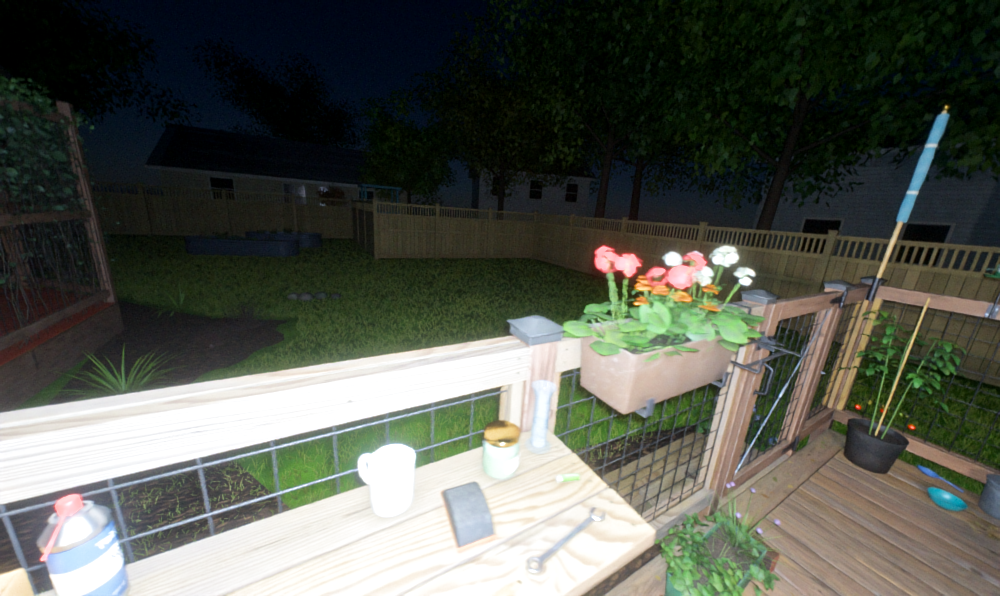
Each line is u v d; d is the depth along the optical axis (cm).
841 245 581.1
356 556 53.7
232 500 206.3
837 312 200.3
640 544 60.1
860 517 180.4
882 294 232.6
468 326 542.9
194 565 50.7
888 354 198.8
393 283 788.2
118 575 45.0
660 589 137.8
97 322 384.1
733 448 168.0
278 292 651.7
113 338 409.1
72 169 370.8
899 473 216.6
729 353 96.6
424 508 63.1
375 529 58.4
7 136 292.0
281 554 53.2
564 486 70.6
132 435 47.3
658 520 150.0
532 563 54.6
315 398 58.8
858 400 393.8
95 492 49.6
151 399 51.2
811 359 203.9
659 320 75.3
